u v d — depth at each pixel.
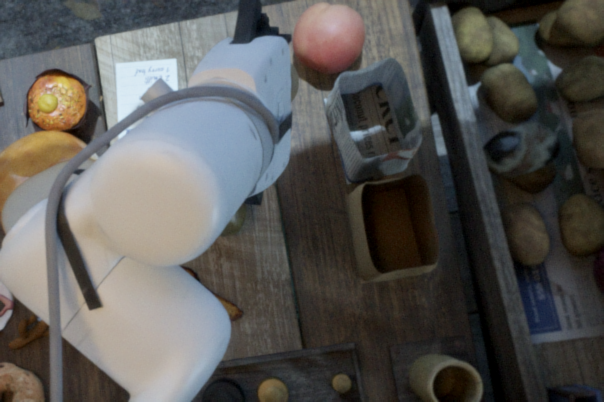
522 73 1.103
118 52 1.125
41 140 1.027
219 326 0.509
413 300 1.050
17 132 1.132
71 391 1.091
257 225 1.082
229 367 1.047
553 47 1.161
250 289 1.076
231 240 1.085
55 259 0.482
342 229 1.068
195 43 1.114
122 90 1.118
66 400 1.091
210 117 0.505
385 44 1.083
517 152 1.042
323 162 1.079
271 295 1.072
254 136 0.537
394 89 1.030
